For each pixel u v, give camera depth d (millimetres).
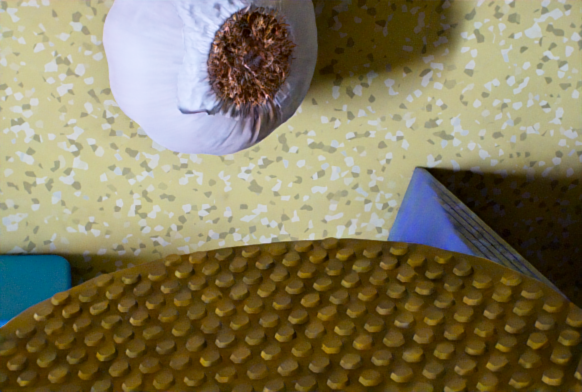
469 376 157
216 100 296
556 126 362
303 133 353
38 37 330
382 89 350
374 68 346
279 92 307
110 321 177
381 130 355
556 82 356
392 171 362
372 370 159
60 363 169
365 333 169
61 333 176
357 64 345
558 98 358
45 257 356
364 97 350
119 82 298
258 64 300
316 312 175
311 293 178
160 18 289
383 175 362
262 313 176
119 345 172
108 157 348
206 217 361
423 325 169
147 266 192
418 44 345
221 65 294
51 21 328
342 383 157
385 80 348
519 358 160
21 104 338
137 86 295
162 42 289
